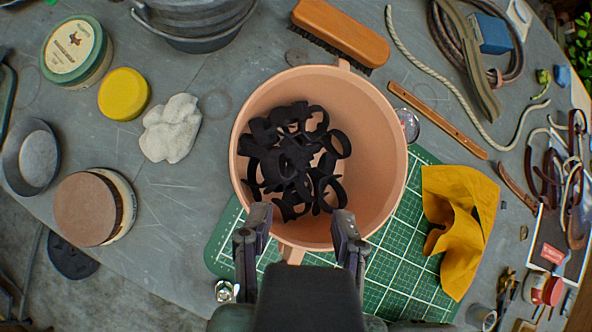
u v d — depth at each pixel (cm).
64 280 103.0
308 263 36.1
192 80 34.2
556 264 52.3
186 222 33.0
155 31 23.9
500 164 43.9
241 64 35.8
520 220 47.9
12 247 95.3
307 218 34.0
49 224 28.2
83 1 30.4
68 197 24.1
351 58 39.2
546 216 50.8
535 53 54.0
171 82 33.5
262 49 36.6
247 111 20.9
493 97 42.3
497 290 45.5
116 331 107.7
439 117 42.8
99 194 25.0
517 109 49.4
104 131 31.0
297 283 5.9
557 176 53.0
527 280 46.8
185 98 30.8
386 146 25.5
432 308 40.8
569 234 53.1
